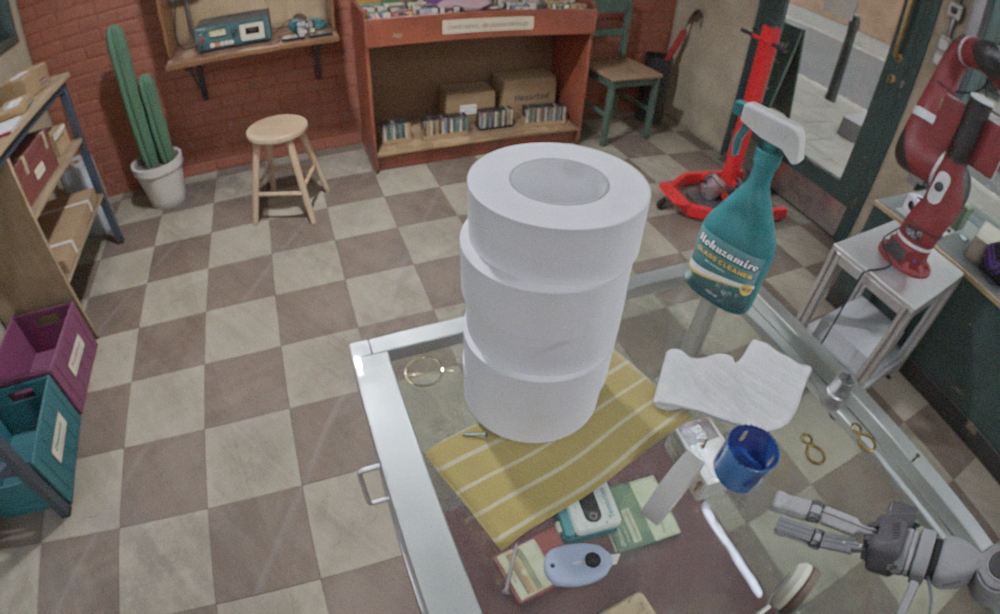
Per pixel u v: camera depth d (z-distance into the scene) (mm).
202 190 2696
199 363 1788
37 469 1180
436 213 2557
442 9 2402
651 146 3266
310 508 1418
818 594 1236
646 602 602
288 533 1353
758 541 1372
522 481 491
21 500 1217
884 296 1406
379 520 1407
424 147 2838
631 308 2103
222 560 1271
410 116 3127
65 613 1068
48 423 1311
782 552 1341
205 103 2585
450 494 1481
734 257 633
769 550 1348
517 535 450
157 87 2412
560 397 469
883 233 1616
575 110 3106
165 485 1418
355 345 627
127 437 1526
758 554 1341
